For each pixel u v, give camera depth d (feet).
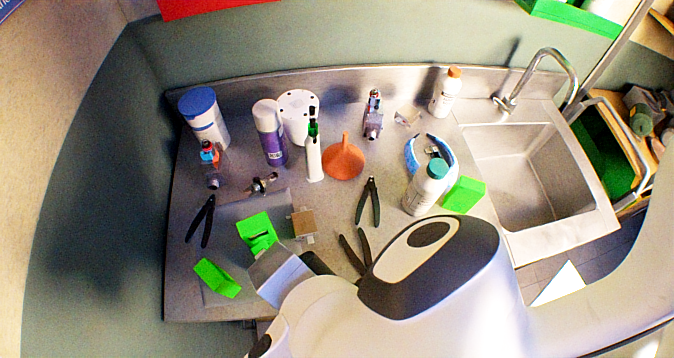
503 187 2.751
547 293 1.783
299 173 2.071
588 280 4.330
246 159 2.126
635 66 2.122
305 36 1.825
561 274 1.849
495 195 2.703
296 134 1.926
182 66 1.833
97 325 0.970
